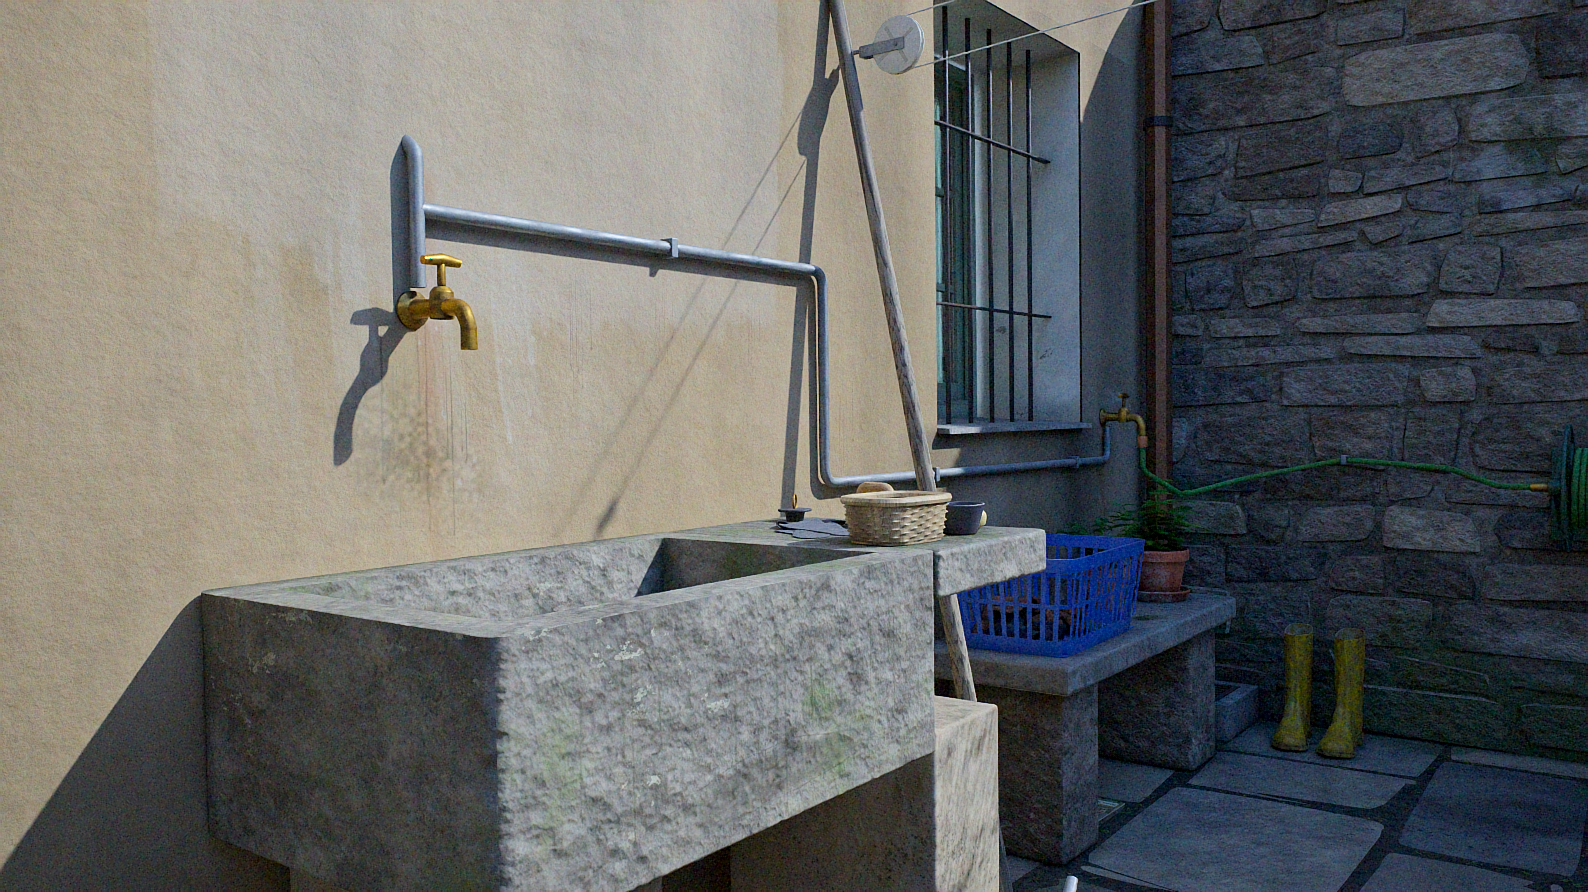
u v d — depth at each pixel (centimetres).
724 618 139.3
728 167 225.9
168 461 143.7
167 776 143.9
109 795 138.7
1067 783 263.9
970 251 322.1
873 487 213.1
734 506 228.2
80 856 136.2
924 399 283.9
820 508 250.6
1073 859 268.7
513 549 185.7
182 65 144.6
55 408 133.8
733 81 226.9
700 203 219.7
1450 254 349.6
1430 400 354.4
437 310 164.8
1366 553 367.3
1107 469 372.2
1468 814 294.3
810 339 247.3
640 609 128.3
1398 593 362.3
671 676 132.2
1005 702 270.2
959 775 196.4
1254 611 387.0
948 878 193.8
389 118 167.5
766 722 145.8
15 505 130.7
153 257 142.1
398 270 168.8
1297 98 373.7
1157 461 385.3
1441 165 351.5
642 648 128.5
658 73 210.6
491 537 182.3
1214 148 389.1
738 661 141.4
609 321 201.6
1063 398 359.9
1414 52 354.0
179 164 144.4
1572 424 333.4
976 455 304.6
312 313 158.4
